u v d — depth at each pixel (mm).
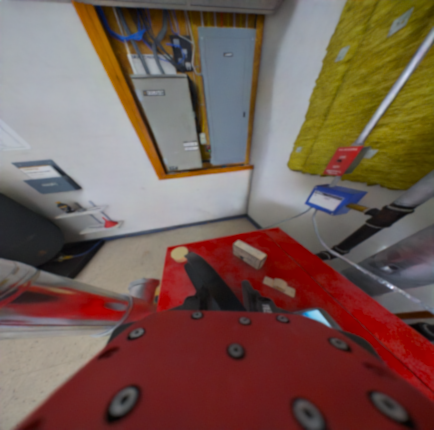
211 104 942
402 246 281
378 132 432
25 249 1012
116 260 1381
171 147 1070
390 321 249
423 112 346
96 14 607
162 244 1563
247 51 793
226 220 1963
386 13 360
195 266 133
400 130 392
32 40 621
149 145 1038
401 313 402
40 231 1136
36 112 790
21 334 176
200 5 635
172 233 1764
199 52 811
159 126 952
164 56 774
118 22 667
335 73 507
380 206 512
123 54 761
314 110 617
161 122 937
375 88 415
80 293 235
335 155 407
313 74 610
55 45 643
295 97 725
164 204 1508
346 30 447
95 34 640
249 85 912
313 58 592
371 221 366
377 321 251
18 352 756
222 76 849
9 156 914
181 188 1397
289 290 314
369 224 371
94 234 1626
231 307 98
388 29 363
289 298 301
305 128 684
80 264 1297
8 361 724
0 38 602
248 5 655
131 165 1123
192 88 878
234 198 1672
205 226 1857
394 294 545
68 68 699
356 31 427
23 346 779
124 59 775
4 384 647
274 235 517
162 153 1089
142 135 978
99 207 1300
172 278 377
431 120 340
